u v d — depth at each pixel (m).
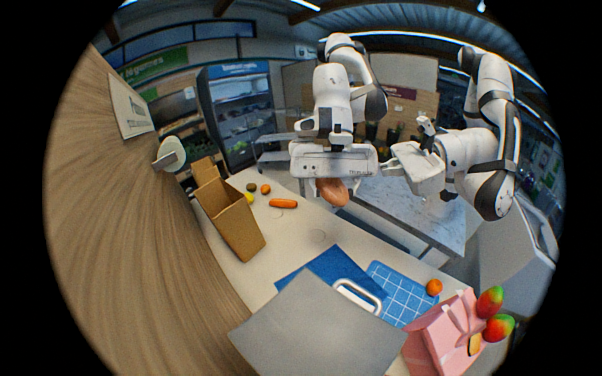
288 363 0.075
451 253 0.383
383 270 0.422
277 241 0.563
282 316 0.113
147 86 1.230
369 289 0.380
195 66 1.723
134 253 0.079
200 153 1.991
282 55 2.886
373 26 2.452
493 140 0.133
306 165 0.316
